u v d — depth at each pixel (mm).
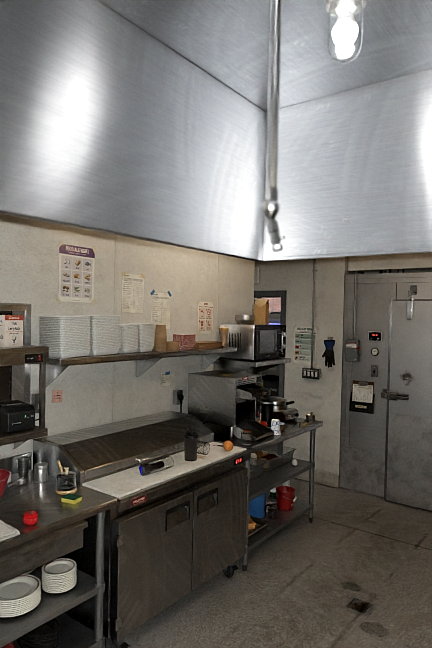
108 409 3472
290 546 4019
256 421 3976
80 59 1301
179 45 1557
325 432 5526
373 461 5209
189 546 3012
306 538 4170
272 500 4554
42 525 2174
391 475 5007
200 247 1730
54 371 2961
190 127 1666
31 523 2164
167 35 1502
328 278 5489
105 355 3114
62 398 3161
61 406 3156
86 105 1321
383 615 3109
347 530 4343
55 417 3123
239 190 1911
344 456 5396
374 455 5202
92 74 1333
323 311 5527
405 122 1722
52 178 1244
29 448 2982
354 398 5304
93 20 1330
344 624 3009
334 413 5461
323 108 1901
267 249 2052
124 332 3256
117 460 2936
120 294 3527
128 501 2572
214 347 4064
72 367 3215
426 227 1684
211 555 3197
